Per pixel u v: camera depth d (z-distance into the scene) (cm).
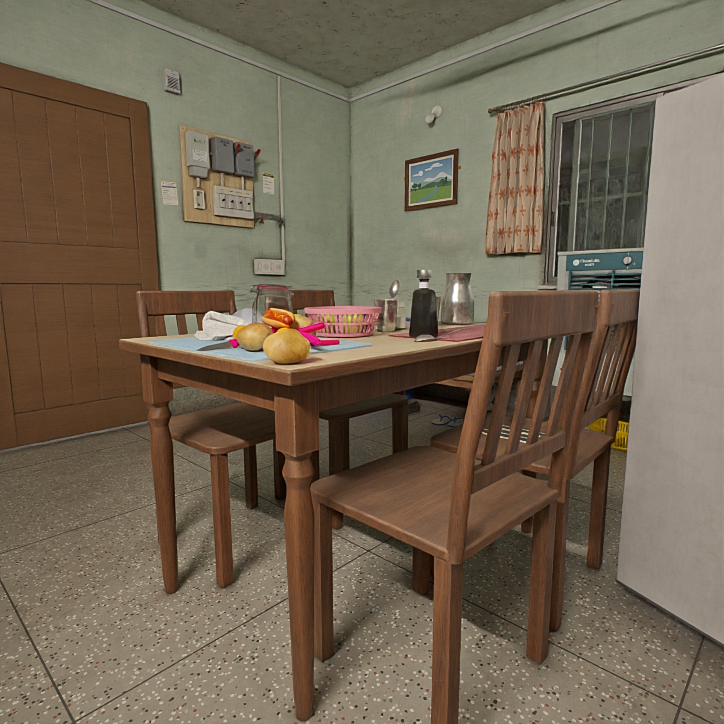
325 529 110.4
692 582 119.2
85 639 122.9
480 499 102.2
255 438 145.5
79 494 209.9
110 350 301.2
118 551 164.1
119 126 292.0
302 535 92.2
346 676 110.8
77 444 277.7
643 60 274.2
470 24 325.4
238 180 355.6
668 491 123.2
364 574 150.3
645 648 119.0
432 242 385.9
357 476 115.0
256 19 318.3
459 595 85.2
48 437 280.5
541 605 111.7
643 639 122.1
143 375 131.9
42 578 148.9
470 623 128.2
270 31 333.2
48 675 111.4
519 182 320.3
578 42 296.4
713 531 113.9
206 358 98.8
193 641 122.0
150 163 306.5
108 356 300.7
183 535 174.6
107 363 300.7
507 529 92.5
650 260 123.5
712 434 112.7
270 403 95.3
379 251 425.1
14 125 255.0
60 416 283.9
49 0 263.7
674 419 120.6
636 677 110.2
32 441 274.8
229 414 172.3
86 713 101.4
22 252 262.5
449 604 83.5
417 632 124.9
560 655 116.9
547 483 110.4
